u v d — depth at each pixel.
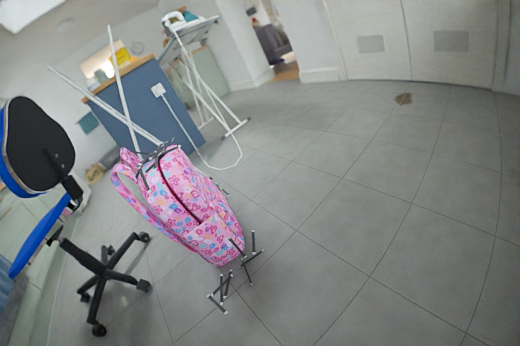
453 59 0.784
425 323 0.297
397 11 0.865
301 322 0.444
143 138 1.444
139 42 3.036
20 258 0.405
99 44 2.632
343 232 0.600
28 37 1.186
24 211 1.073
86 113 2.907
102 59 3.812
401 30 0.938
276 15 5.687
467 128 0.618
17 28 0.953
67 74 2.461
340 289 0.469
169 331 0.545
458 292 0.298
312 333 0.410
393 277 0.422
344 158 0.860
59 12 1.271
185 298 0.638
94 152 3.196
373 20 1.035
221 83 3.161
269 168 1.048
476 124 0.601
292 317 0.464
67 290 0.940
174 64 2.733
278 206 0.816
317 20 1.356
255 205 0.878
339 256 0.545
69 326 0.677
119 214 1.453
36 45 1.426
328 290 0.482
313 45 1.578
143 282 0.706
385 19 0.966
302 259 0.593
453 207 0.454
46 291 0.879
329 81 1.723
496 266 0.271
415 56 0.985
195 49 2.771
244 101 2.336
